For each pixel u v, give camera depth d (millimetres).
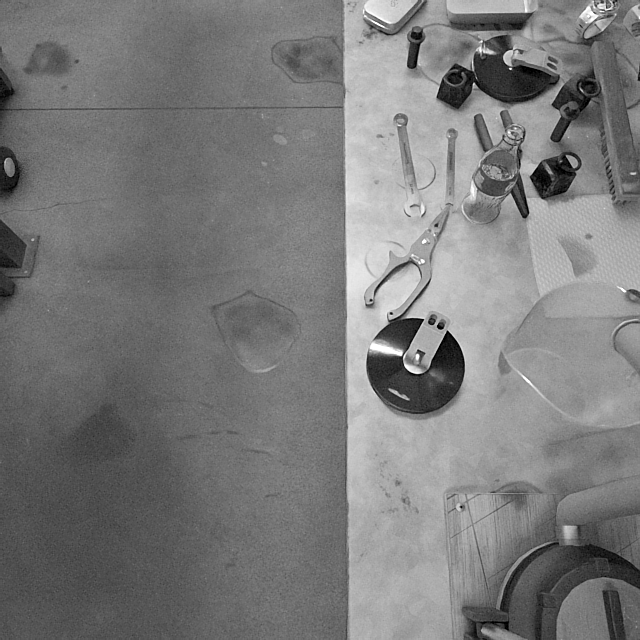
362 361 749
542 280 784
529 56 881
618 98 847
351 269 797
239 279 1783
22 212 1886
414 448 707
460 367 727
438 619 639
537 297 777
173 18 2187
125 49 2134
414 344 715
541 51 886
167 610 1452
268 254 1813
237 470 1574
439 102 900
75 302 1765
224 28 2163
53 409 1645
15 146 1983
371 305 774
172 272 1796
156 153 1961
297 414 1627
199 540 1510
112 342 1716
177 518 1531
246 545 1504
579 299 773
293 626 1433
